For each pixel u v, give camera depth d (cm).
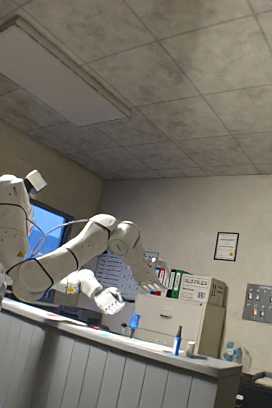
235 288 342.8
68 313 400.7
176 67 225.5
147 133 328.7
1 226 90.7
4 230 90.1
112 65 236.5
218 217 378.4
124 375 129.1
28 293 86.6
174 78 237.9
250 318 322.9
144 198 444.6
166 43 204.5
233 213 369.8
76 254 97.9
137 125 317.0
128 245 105.5
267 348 306.3
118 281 425.3
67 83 255.3
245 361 313.5
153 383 121.5
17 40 213.2
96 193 478.2
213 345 320.6
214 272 361.0
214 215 381.9
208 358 130.7
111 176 469.9
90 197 469.0
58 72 242.9
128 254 107.4
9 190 95.9
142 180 455.8
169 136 325.7
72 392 139.9
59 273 91.7
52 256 93.5
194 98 256.9
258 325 318.1
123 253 107.5
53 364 150.5
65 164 431.9
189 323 306.8
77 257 97.9
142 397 121.9
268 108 247.5
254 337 316.4
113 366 133.1
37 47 217.7
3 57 234.0
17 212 94.1
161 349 132.7
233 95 242.3
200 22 182.0
